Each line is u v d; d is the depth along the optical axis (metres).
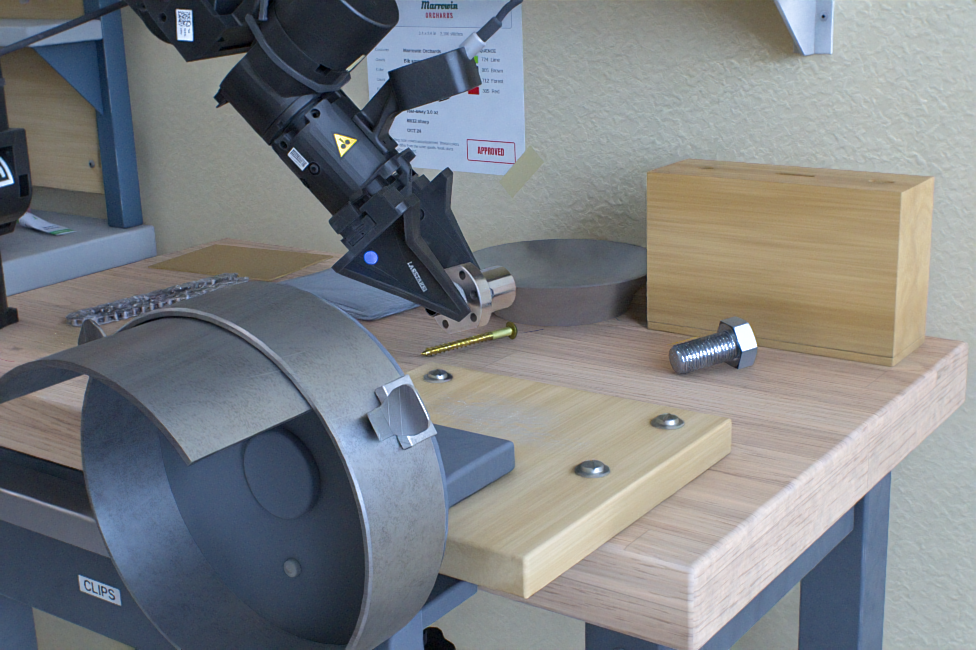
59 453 0.854
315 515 0.584
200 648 0.597
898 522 0.987
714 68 0.983
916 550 0.984
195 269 1.158
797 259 0.868
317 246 1.257
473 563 0.584
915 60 0.899
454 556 0.589
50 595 0.983
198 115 1.306
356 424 0.512
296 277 1.125
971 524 0.955
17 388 0.530
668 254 0.922
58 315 1.036
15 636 1.055
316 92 0.822
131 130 1.327
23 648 1.063
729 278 0.900
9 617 1.048
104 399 0.596
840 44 0.925
